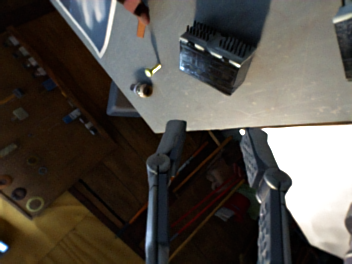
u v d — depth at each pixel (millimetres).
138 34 348
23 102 1375
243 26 226
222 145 1992
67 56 1553
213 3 232
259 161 94
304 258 1874
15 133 1346
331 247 642
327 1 163
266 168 93
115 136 1720
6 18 1360
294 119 263
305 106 239
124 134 1761
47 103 1447
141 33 345
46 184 1452
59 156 1473
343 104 208
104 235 1643
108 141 1657
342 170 413
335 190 464
